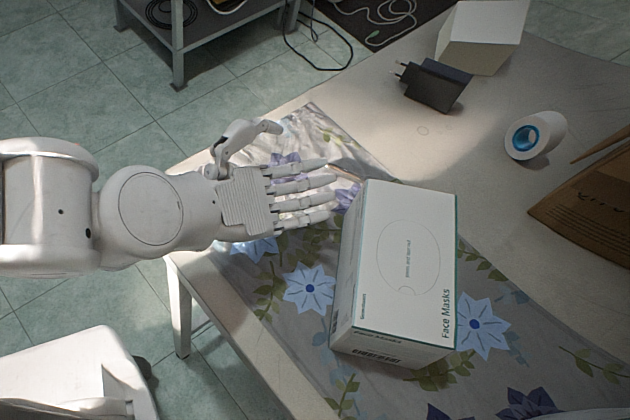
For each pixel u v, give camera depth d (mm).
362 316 438
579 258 559
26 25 1906
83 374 891
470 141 640
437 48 712
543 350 510
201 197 380
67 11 1941
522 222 582
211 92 1727
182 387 1254
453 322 435
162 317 1342
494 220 584
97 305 1361
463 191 604
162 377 1266
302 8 1932
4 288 1389
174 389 1252
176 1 1417
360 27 1869
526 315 528
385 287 452
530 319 525
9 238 315
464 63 683
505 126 650
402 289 451
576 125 644
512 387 493
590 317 527
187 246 399
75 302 1367
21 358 906
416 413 482
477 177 613
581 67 686
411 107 668
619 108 651
